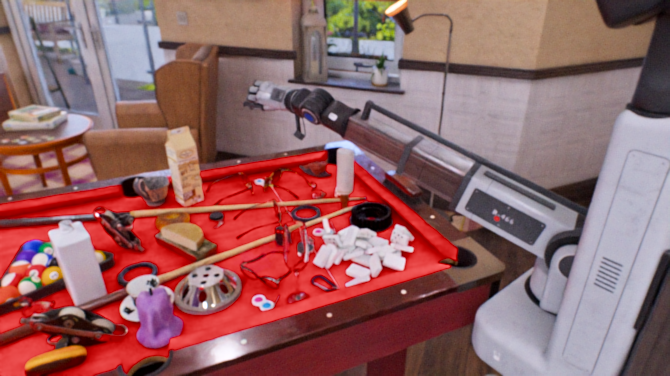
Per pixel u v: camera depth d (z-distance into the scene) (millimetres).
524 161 2737
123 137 2546
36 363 821
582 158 2963
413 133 2865
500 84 2547
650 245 593
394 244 1243
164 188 1488
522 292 955
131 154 2619
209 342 922
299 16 2937
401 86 2762
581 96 2703
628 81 2826
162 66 2414
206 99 2563
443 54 2591
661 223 575
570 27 2432
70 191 1522
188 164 1460
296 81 2971
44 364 820
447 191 959
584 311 694
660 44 538
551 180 2925
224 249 1285
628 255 617
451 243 1251
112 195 1542
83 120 3042
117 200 1545
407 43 2639
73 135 2782
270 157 1794
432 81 2680
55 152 2738
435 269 1144
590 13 2449
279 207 1506
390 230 1380
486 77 2559
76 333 934
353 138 1045
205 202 1535
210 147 2874
